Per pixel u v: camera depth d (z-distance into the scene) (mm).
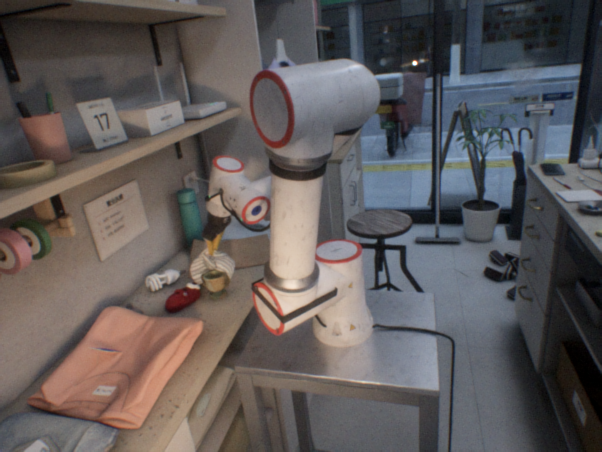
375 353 920
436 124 3174
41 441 725
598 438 1336
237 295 1177
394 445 1678
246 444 1274
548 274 1660
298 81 591
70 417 823
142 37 1302
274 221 750
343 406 1889
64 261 1015
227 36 1447
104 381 892
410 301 1086
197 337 1017
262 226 1608
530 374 1938
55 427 743
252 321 1307
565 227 1543
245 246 1464
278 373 904
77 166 824
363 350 933
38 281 946
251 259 1366
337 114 633
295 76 594
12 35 885
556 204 1555
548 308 1694
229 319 1072
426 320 1006
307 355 939
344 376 867
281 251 772
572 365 1563
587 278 1279
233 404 1157
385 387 837
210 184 1054
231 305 1132
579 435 1493
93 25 1105
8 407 868
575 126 3058
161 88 1398
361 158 3418
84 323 1076
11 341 883
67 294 1024
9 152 879
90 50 1095
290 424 1531
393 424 1771
